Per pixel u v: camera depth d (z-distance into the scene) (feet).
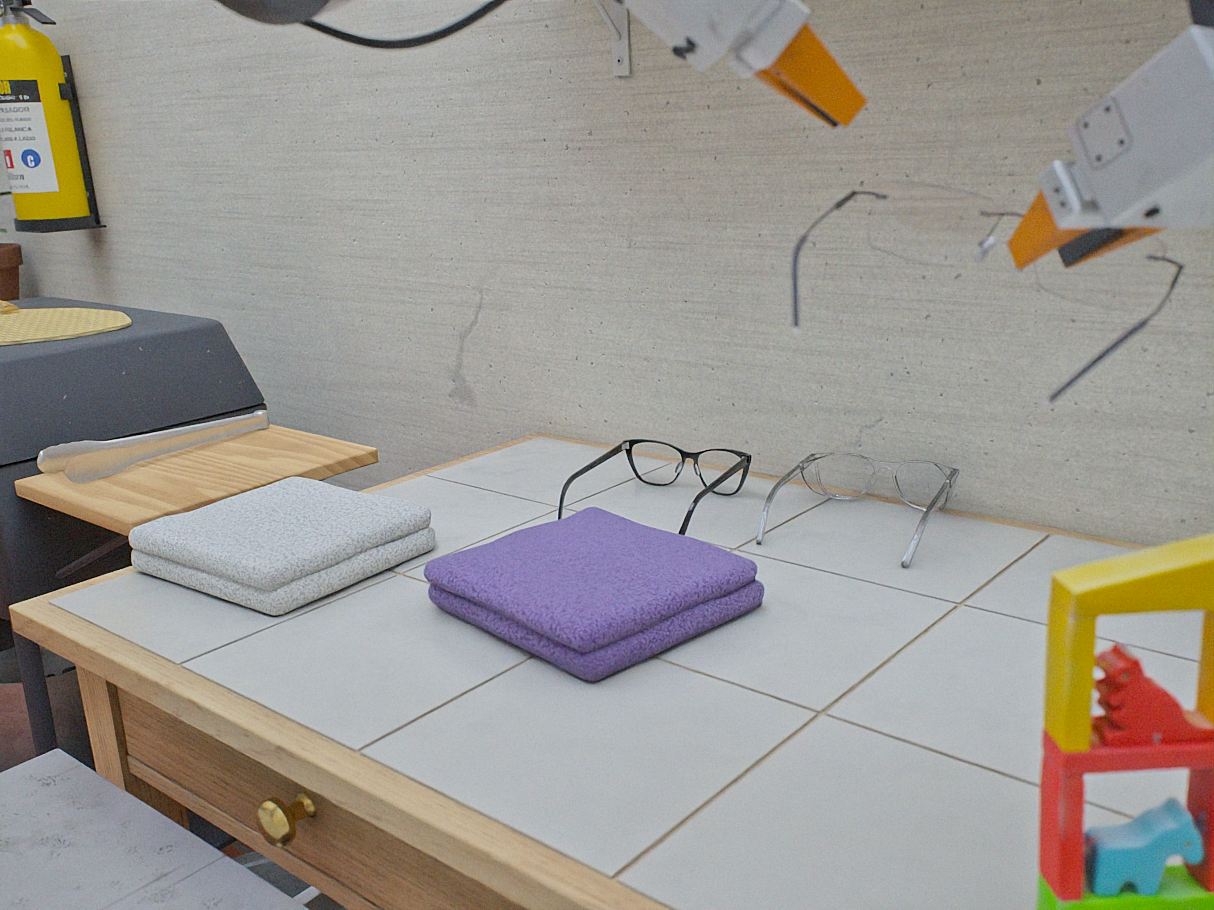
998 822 1.952
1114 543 3.149
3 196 7.133
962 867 1.843
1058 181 1.510
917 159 3.301
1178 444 3.035
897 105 3.302
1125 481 3.145
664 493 3.716
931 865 1.850
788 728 2.271
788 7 1.455
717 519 3.454
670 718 2.328
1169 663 2.467
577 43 3.990
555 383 4.462
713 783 2.097
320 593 2.981
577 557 2.846
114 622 2.931
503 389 4.663
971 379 3.356
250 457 4.325
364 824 2.413
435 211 4.666
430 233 4.718
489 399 4.733
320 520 3.219
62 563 4.365
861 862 1.864
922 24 3.201
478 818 2.038
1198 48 1.347
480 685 2.516
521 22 4.130
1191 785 1.531
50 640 2.959
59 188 6.141
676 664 2.563
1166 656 2.498
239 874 2.433
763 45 1.465
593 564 2.796
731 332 3.864
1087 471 3.205
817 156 3.502
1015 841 1.902
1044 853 1.539
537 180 4.265
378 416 5.250
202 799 2.897
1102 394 3.128
